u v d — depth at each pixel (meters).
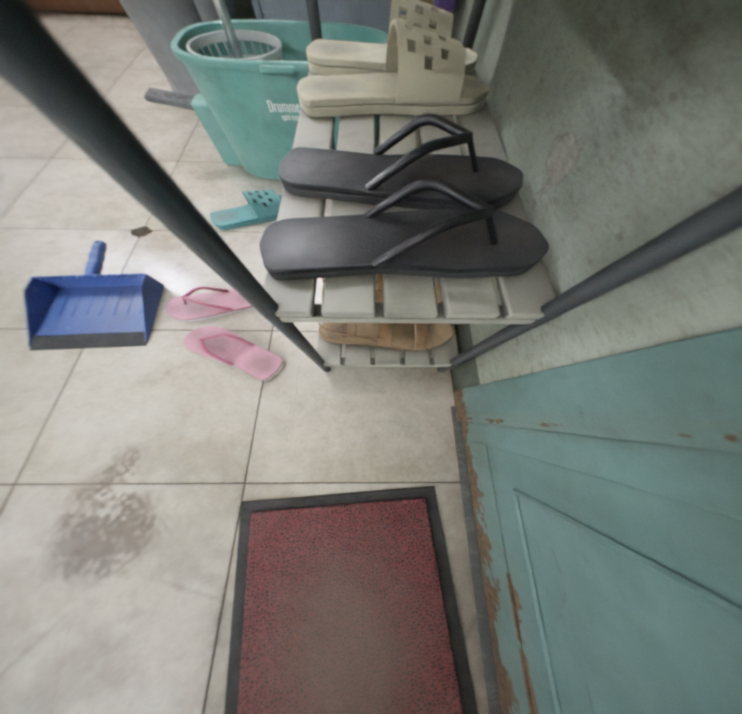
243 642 0.311
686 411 0.122
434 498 0.382
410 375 0.464
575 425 0.187
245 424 0.423
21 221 0.598
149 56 0.952
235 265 0.127
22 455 0.397
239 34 0.511
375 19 0.565
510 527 0.281
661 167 0.136
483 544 0.341
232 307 0.498
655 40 0.139
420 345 0.380
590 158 0.180
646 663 0.145
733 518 0.111
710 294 0.116
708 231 0.100
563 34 0.206
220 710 0.294
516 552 0.270
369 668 0.304
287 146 0.584
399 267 0.190
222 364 0.465
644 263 0.122
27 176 0.663
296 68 0.444
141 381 0.449
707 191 0.118
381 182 0.213
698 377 0.118
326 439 0.416
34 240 0.575
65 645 0.313
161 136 0.748
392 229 0.201
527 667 0.250
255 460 0.401
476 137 0.282
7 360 0.459
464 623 0.329
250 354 0.458
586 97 0.183
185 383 0.449
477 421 0.351
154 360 0.465
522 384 0.251
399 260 0.188
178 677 0.304
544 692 0.226
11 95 0.821
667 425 0.130
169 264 0.556
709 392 0.114
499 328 0.301
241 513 0.369
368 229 0.201
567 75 0.201
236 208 0.606
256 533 0.356
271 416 0.429
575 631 0.194
